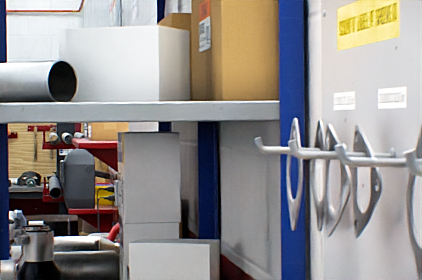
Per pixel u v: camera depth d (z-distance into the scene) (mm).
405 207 1208
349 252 1433
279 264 1969
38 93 1748
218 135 2638
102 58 1808
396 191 1239
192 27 2091
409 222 1088
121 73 1798
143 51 1785
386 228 1277
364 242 1365
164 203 2755
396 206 1239
